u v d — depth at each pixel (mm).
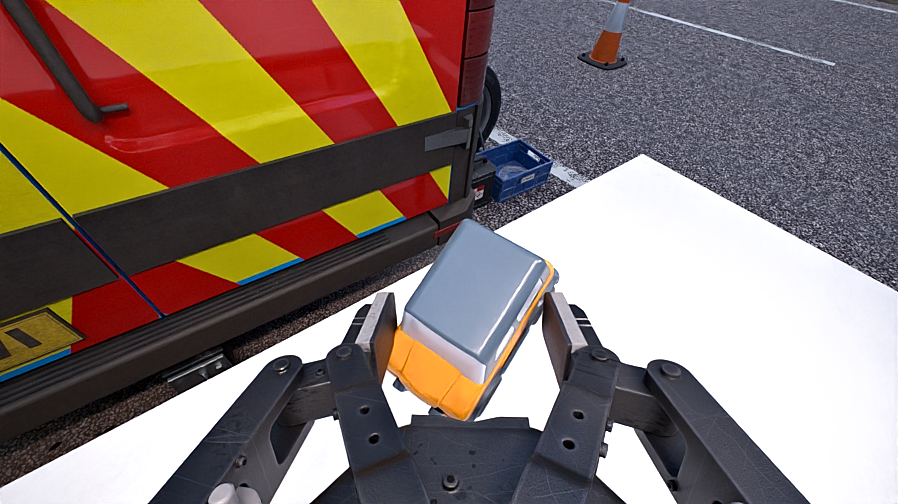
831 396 457
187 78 623
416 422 94
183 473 81
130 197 683
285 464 104
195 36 594
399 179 1040
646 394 103
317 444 383
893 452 415
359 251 1114
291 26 662
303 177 856
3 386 780
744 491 73
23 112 531
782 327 524
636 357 476
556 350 133
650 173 778
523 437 87
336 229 1039
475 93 1008
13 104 520
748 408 439
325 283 1071
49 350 773
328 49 724
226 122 701
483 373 137
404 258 1222
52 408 809
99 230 678
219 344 994
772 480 75
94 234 678
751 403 444
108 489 345
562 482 69
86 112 535
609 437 406
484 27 886
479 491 76
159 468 359
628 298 543
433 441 87
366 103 839
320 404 114
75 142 586
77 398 830
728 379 463
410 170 1043
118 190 664
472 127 1097
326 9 677
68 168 602
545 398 432
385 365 140
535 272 137
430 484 78
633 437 408
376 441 84
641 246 621
